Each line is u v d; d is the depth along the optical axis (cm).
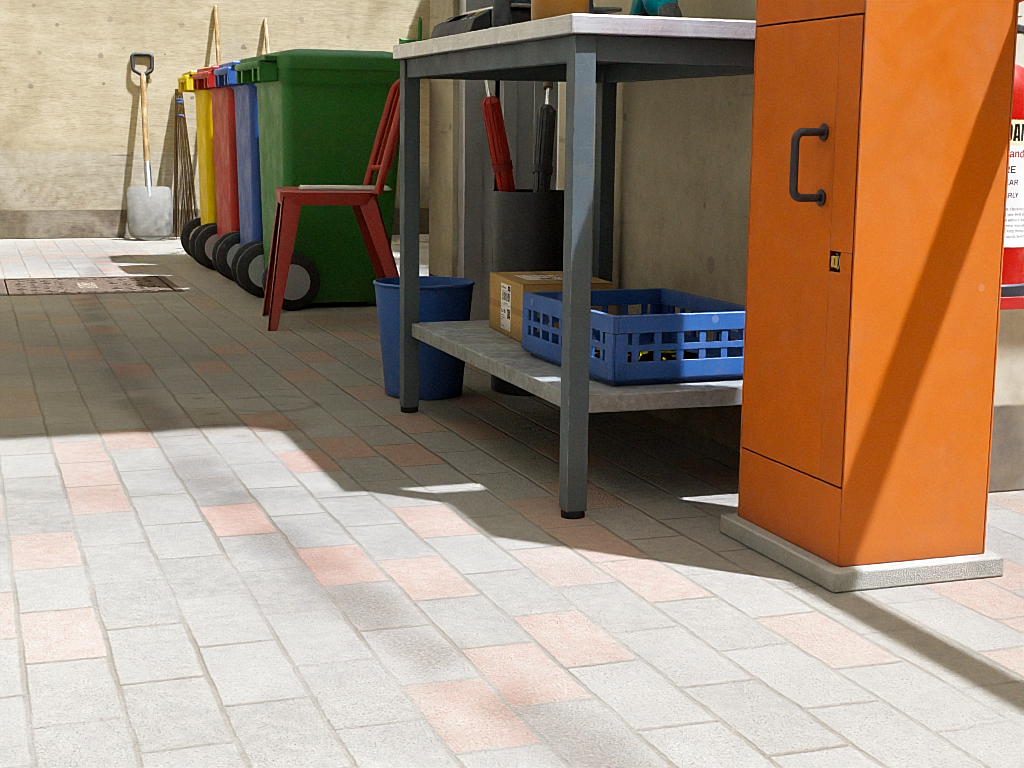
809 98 214.2
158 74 848.9
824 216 211.7
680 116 320.6
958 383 213.7
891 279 207.5
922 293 209.5
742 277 297.8
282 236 472.5
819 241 213.2
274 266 475.5
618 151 351.6
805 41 214.6
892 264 207.2
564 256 243.9
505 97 464.1
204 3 851.4
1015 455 270.6
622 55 239.6
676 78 310.6
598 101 345.4
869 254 205.8
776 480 227.4
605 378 257.0
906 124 204.7
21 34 822.2
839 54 206.4
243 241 601.6
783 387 224.4
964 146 208.2
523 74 337.1
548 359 282.8
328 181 525.0
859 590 211.2
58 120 835.1
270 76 513.8
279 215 503.9
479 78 333.9
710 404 255.5
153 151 854.3
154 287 596.6
